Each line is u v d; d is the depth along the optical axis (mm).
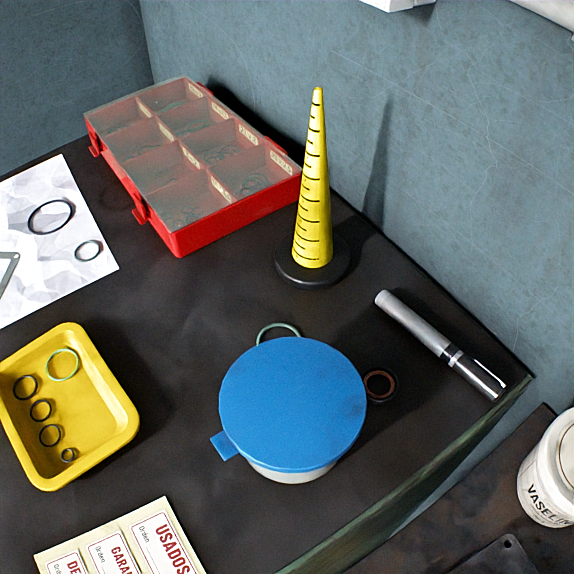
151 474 349
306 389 321
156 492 341
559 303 338
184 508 333
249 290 453
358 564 323
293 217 509
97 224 513
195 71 702
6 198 550
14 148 801
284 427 305
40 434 362
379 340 417
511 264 366
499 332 415
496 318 410
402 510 514
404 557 324
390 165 438
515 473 357
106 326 432
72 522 324
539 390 398
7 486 338
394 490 340
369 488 340
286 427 305
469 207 378
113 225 511
